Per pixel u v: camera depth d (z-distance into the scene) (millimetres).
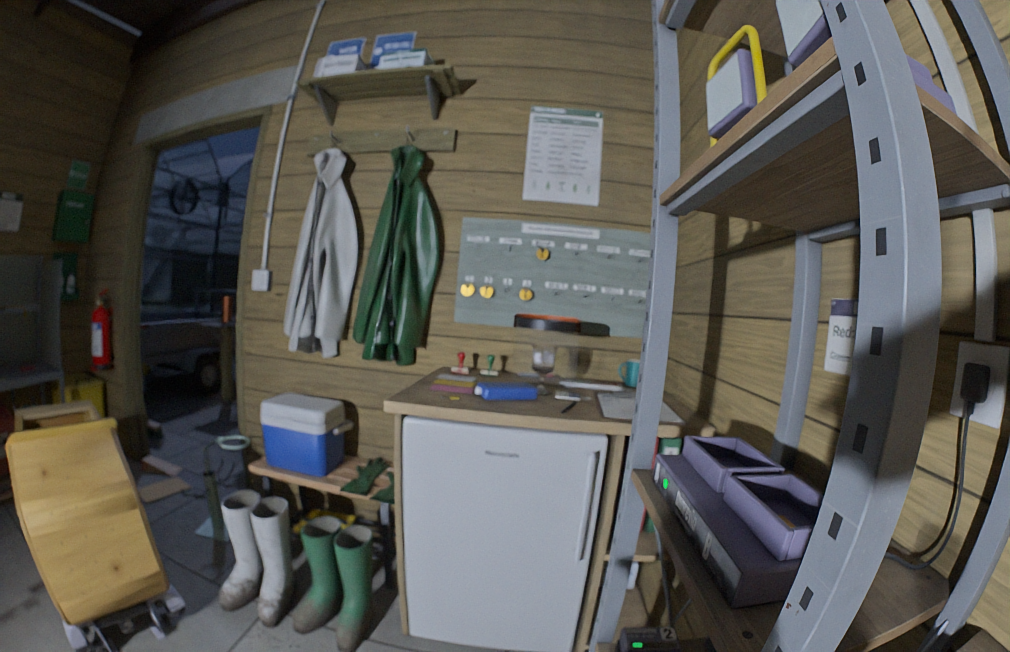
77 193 1346
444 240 1546
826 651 147
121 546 622
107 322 1577
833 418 520
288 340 1606
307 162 1539
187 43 1494
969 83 181
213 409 3032
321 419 1353
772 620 249
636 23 1431
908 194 126
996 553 138
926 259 128
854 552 141
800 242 593
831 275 551
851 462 157
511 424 959
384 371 1600
